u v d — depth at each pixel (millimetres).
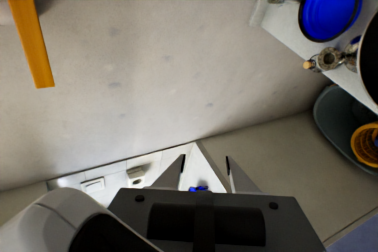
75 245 51
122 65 632
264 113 1176
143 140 897
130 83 685
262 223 130
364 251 1434
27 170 743
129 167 967
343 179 1074
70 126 697
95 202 64
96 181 918
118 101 712
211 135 1096
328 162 1130
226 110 1006
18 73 529
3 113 579
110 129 779
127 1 526
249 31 749
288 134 1213
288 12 640
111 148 848
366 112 1259
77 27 517
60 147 737
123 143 858
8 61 504
